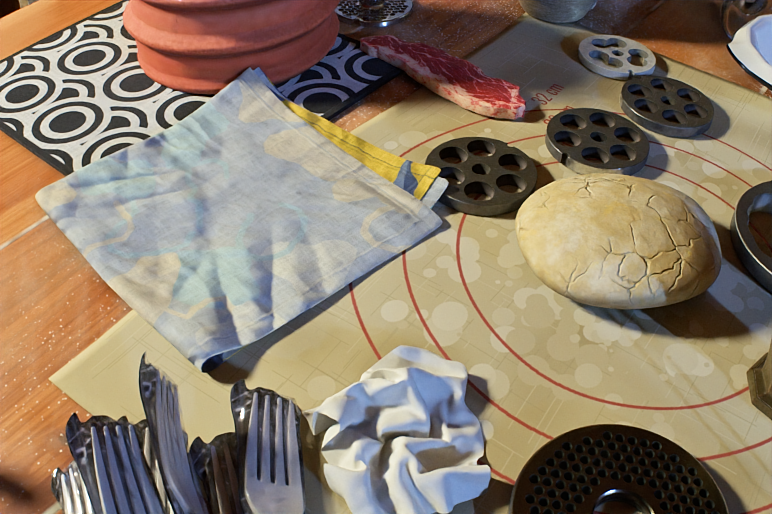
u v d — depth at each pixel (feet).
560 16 2.125
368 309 1.387
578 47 2.071
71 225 1.487
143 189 1.580
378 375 1.246
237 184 1.596
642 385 1.270
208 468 1.148
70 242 1.507
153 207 1.537
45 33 2.129
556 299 1.411
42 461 1.155
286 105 1.803
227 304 1.374
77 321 1.362
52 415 1.217
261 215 1.532
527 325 1.364
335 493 1.132
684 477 1.112
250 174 1.618
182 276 1.420
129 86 1.889
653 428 1.205
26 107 1.830
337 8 2.171
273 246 1.474
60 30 2.112
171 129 1.723
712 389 1.263
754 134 1.805
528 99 1.873
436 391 1.238
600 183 1.455
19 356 1.301
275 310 1.366
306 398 1.252
